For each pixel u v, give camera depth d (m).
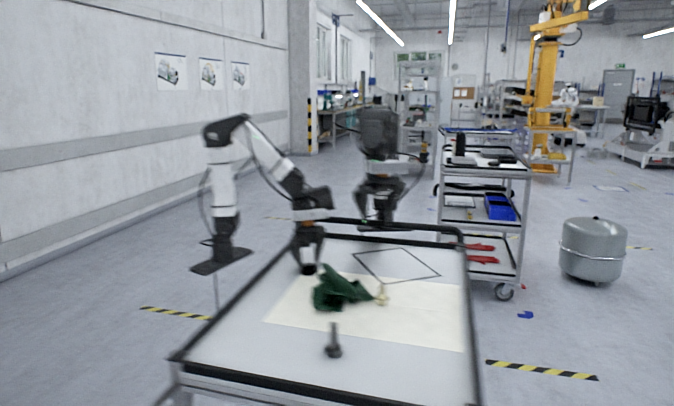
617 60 16.397
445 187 5.235
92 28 3.831
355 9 14.356
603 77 16.649
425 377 0.744
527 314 2.671
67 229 3.681
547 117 7.120
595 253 2.929
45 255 3.506
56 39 3.485
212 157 1.147
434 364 0.779
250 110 7.077
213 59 5.851
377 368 0.769
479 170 2.647
